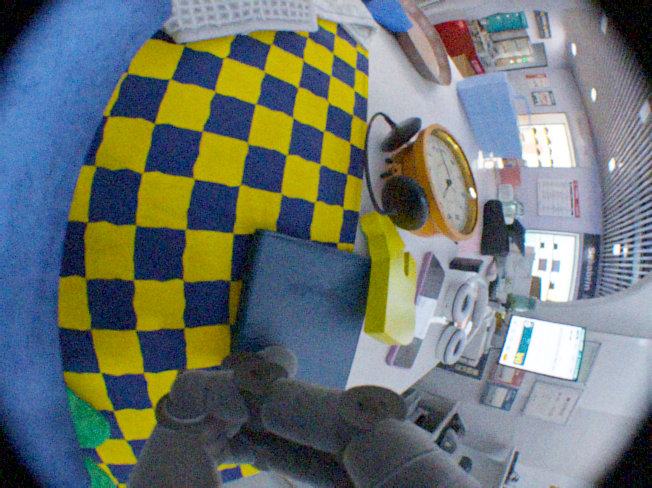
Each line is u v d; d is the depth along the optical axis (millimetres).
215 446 59
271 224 149
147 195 99
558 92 3073
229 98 120
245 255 139
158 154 100
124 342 92
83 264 78
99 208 82
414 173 184
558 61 2582
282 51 137
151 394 100
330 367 176
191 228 117
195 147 112
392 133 189
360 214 205
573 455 522
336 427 57
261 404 67
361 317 195
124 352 92
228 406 64
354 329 190
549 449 721
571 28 1348
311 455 66
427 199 166
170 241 110
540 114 3725
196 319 121
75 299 74
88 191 77
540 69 3275
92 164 76
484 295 444
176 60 93
